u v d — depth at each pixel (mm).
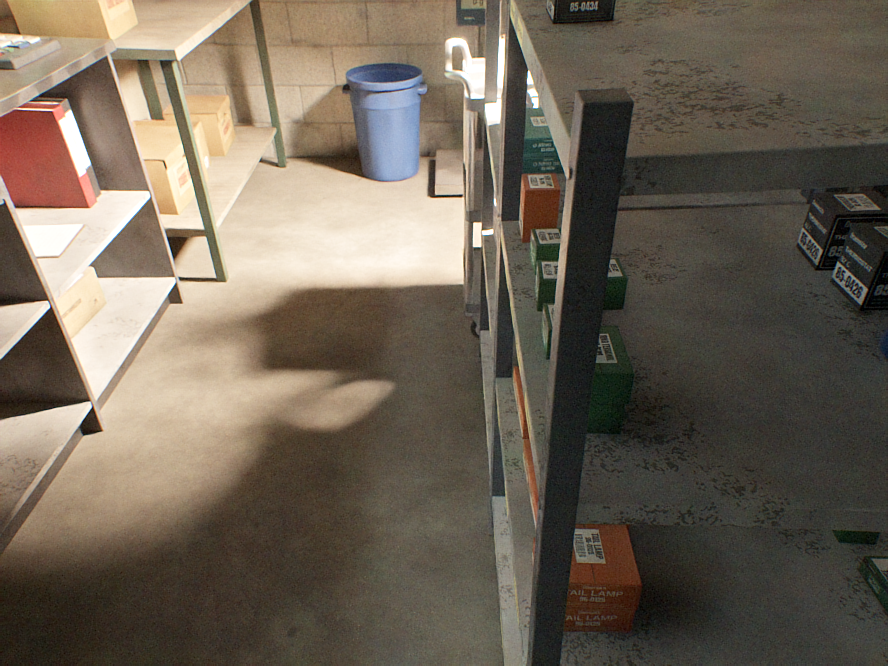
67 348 2010
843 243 1111
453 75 2014
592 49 802
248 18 3751
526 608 1075
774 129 561
